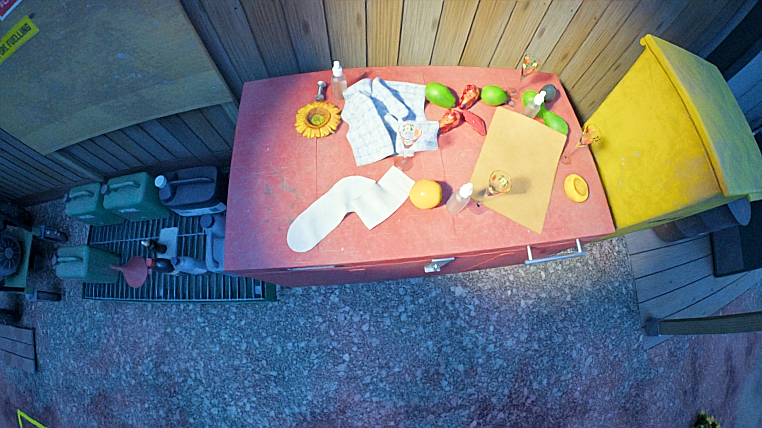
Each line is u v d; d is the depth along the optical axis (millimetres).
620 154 721
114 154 1036
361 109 642
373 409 1044
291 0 582
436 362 1104
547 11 622
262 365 1087
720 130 401
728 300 1133
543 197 641
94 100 654
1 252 726
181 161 1212
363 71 750
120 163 1110
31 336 978
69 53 458
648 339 1099
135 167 1180
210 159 1241
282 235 612
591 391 1042
